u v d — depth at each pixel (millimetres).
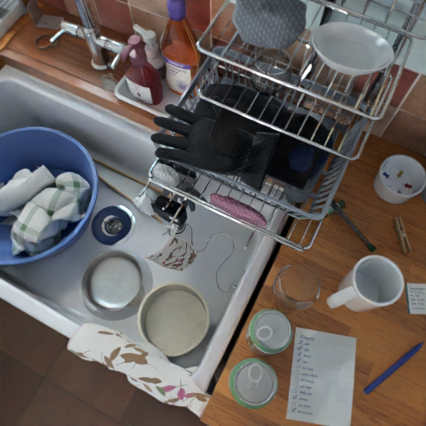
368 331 714
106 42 854
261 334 605
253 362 555
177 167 801
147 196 797
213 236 1043
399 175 817
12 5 1000
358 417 661
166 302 973
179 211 776
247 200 928
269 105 720
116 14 920
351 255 767
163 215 800
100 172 1114
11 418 1489
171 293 981
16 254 1025
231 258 1020
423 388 677
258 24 561
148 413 1499
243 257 1020
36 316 769
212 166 676
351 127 837
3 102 1031
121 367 730
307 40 736
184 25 735
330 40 587
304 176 685
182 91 881
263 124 645
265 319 614
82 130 1041
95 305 944
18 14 989
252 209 713
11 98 1041
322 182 756
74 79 926
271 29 559
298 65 794
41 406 1506
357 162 842
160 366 734
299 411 666
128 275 999
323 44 583
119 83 894
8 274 1003
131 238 1044
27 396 1520
